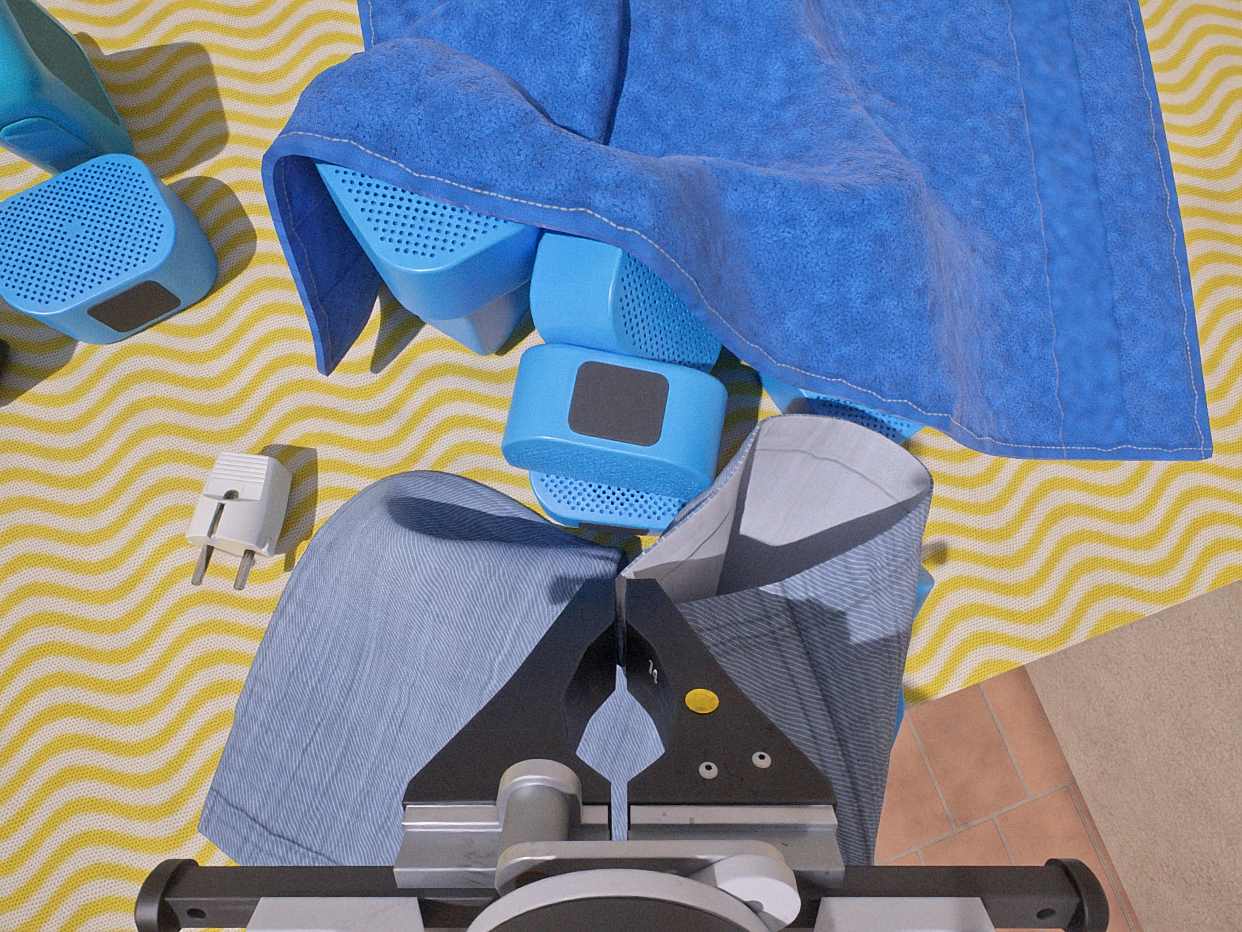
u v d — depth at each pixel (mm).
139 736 321
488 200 232
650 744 324
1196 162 401
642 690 189
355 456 348
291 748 319
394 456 349
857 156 310
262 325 358
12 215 320
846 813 240
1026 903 126
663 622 186
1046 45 405
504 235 238
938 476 361
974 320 359
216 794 315
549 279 251
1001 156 391
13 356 349
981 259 375
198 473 343
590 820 132
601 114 336
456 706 312
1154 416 368
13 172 366
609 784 139
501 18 328
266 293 361
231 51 384
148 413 347
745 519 274
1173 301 380
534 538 342
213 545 314
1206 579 358
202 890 128
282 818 312
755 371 366
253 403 350
